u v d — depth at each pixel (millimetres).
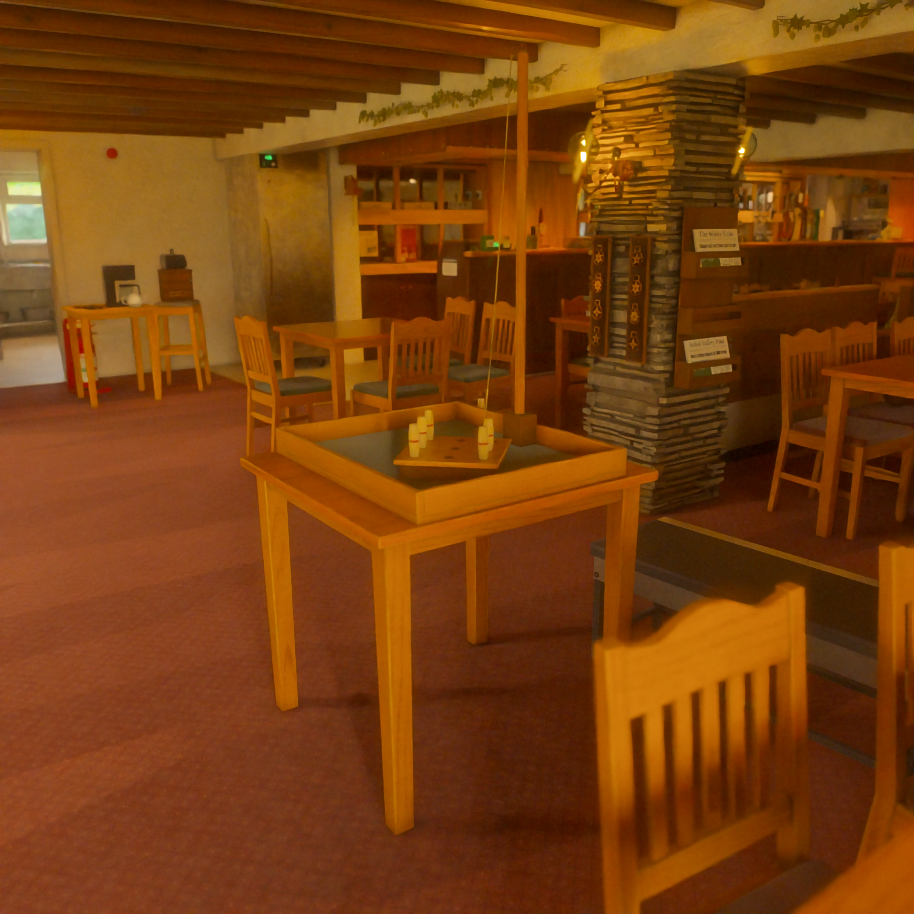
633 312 3817
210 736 2314
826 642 2052
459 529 1845
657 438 3898
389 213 8507
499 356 5463
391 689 1828
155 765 2189
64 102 5406
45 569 3454
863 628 2025
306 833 1939
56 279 7479
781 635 1182
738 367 3952
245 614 3045
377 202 8441
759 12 3212
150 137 7671
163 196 7849
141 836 1931
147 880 1799
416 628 2929
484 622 2802
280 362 8631
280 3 3082
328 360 8542
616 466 2054
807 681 2561
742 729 1169
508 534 3807
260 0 3037
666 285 3748
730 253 3749
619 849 1059
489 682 2579
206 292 8267
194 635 2890
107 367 7892
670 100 3523
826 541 3684
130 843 1908
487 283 7355
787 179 11960
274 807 2027
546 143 7042
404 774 1904
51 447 5386
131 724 2372
